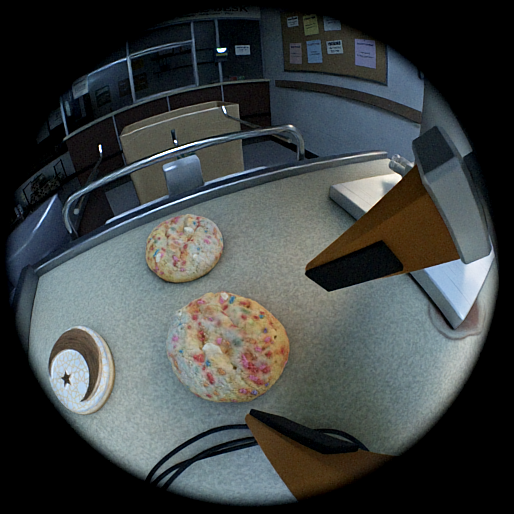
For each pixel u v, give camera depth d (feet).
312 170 0.980
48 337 0.434
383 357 0.391
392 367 0.370
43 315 0.489
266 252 0.635
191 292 0.554
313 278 0.249
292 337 0.456
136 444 0.278
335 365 0.399
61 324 0.474
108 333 0.468
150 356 0.432
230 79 7.008
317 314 0.489
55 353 0.366
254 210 0.779
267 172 0.899
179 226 0.646
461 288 0.410
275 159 8.012
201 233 0.602
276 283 0.559
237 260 0.621
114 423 0.304
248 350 0.373
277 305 0.515
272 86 7.675
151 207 0.781
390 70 3.084
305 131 7.386
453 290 0.413
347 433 0.275
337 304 0.502
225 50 5.898
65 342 0.394
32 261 2.290
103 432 0.279
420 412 0.272
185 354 0.372
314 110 6.399
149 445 0.282
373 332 0.438
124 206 6.560
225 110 1.486
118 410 0.329
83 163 6.309
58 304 0.526
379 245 0.165
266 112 8.599
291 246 0.645
